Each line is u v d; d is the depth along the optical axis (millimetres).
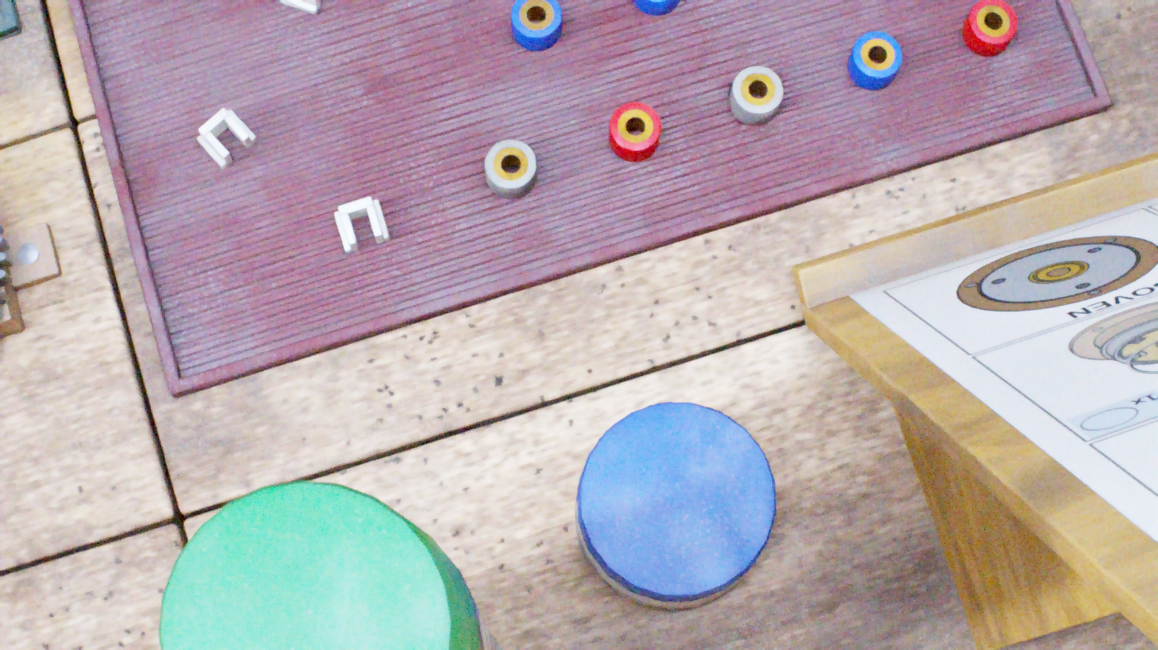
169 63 693
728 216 678
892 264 662
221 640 364
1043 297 605
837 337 628
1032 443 501
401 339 674
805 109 692
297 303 674
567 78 693
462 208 683
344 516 370
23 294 676
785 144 689
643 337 676
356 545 369
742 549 615
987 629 630
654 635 653
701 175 686
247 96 691
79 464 663
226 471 663
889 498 665
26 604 652
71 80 694
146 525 660
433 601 366
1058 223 668
